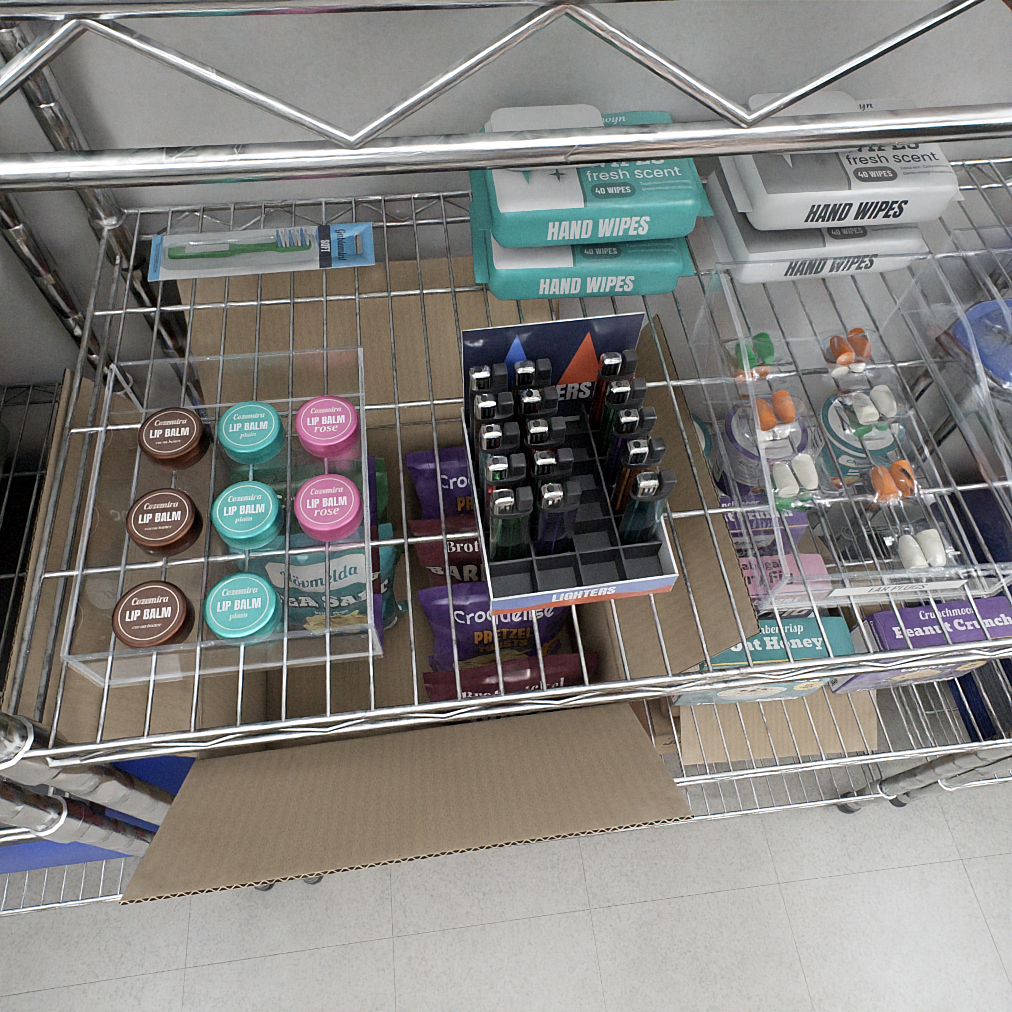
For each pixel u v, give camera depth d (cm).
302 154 13.0
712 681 46.2
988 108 14.2
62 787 47.6
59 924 116.0
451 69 12.2
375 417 73.3
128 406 64.9
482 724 59.3
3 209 60.2
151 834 75.7
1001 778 115.0
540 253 56.7
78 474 53.8
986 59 63.1
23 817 54.8
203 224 67.2
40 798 56.6
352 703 81.2
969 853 124.6
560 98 61.2
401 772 53.7
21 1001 111.2
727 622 53.5
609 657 65.4
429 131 62.2
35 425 87.7
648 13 56.4
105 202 60.8
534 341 45.8
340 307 68.8
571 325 45.1
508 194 52.2
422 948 115.6
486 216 54.1
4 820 53.6
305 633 81.6
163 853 47.2
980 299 84.9
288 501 50.1
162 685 57.9
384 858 44.9
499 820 47.4
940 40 61.2
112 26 11.1
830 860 123.4
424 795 50.7
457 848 45.2
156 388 84.7
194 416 50.8
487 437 43.2
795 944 117.5
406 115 12.7
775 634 72.6
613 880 121.0
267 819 49.7
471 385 46.1
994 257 63.6
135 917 116.7
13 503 86.2
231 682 68.8
